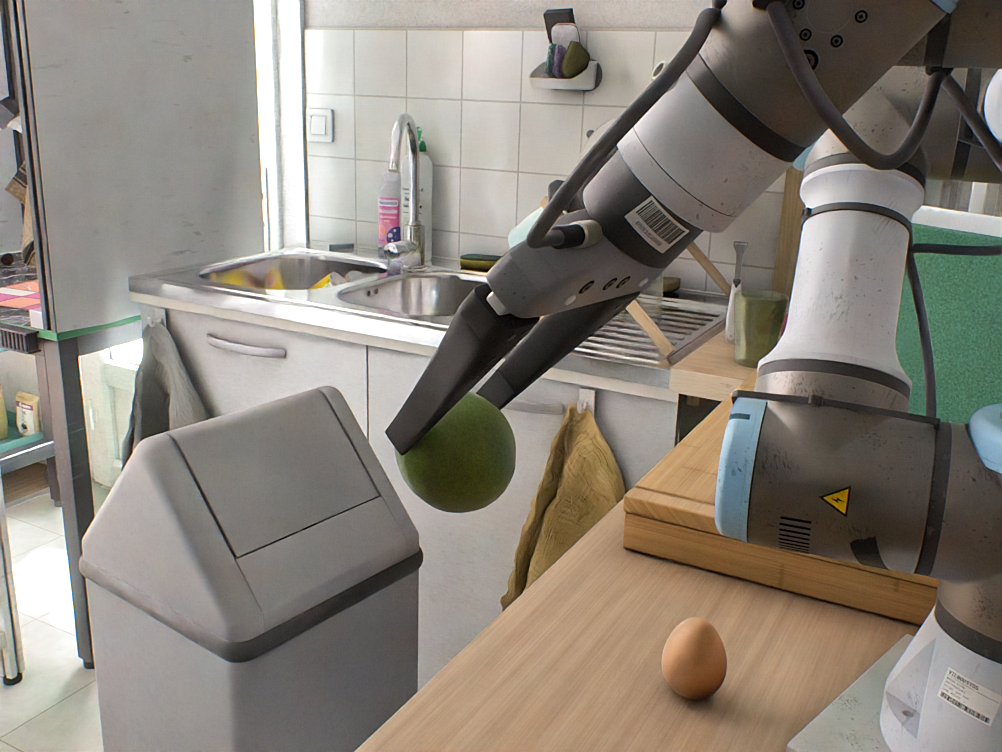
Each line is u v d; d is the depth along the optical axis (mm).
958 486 509
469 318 403
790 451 540
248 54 2252
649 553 830
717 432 987
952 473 512
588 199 412
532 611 739
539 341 504
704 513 797
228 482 1272
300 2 2334
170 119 2085
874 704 612
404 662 1468
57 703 2055
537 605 748
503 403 526
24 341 1935
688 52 343
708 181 376
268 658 1234
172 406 1977
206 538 1213
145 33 1991
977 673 526
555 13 1965
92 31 1869
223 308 1888
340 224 2443
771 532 553
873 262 572
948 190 1757
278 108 2434
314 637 1295
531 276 387
